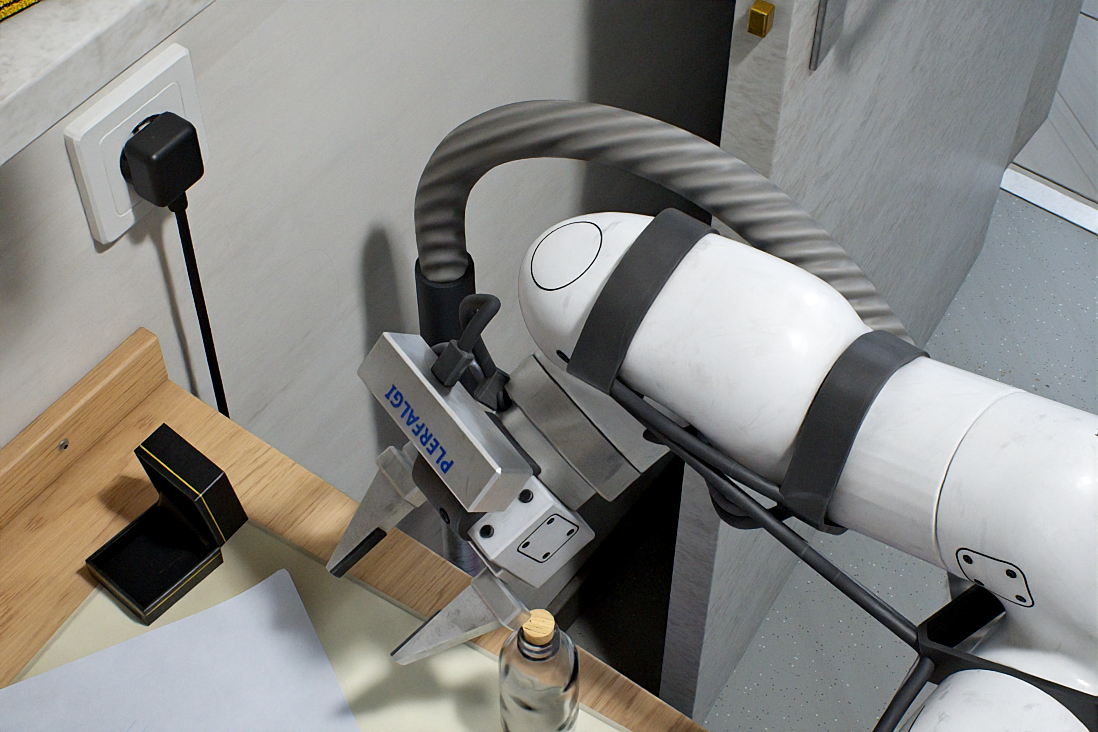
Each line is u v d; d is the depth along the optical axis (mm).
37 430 984
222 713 918
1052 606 679
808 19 1126
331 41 1058
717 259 745
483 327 762
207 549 959
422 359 781
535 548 829
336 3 1043
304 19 1025
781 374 711
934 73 1556
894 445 706
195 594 963
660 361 737
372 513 866
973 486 681
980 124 1889
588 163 1449
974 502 680
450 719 918
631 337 745
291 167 1089
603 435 817
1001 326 2246
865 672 1947
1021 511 666
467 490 749
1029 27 1911
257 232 1092
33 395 985
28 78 533
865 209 1535
